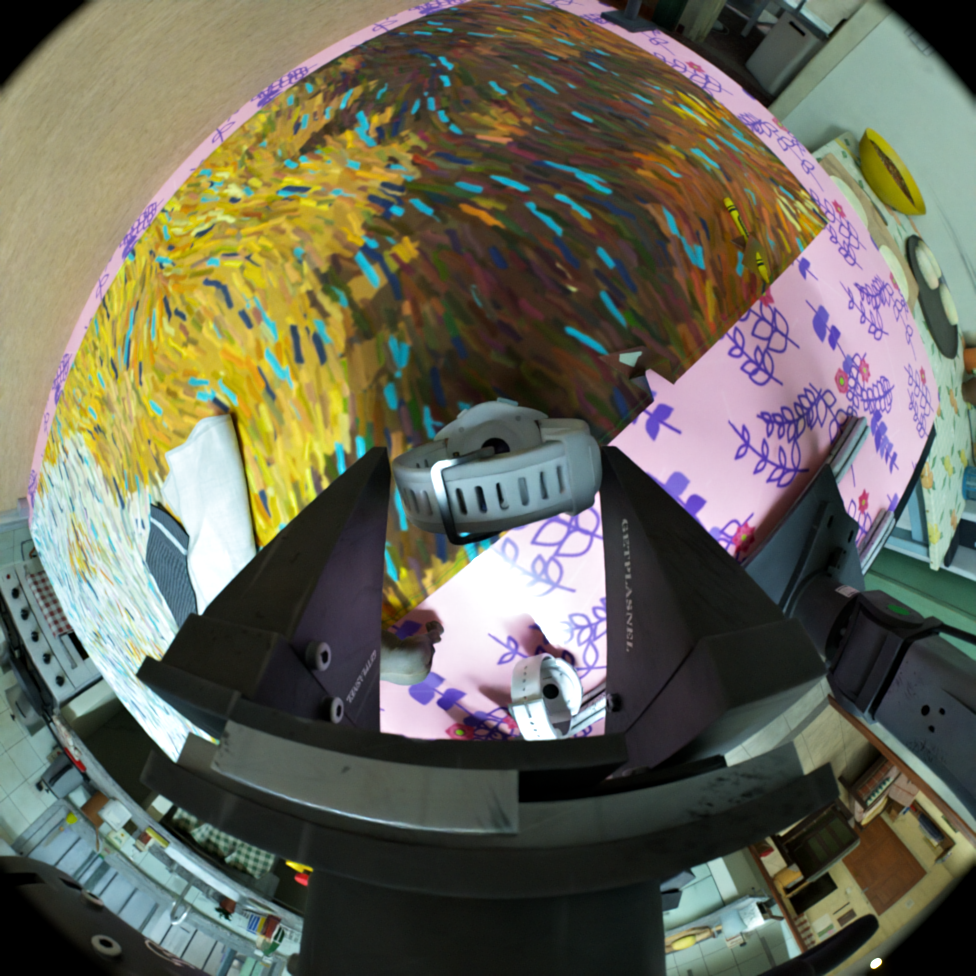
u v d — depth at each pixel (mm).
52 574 309
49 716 459
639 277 236
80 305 241
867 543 246
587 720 264
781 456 249
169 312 249
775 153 201
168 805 536
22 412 223
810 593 211
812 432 245
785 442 247
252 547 262
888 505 248
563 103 212
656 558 69
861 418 224
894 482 244
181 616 284
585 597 270
